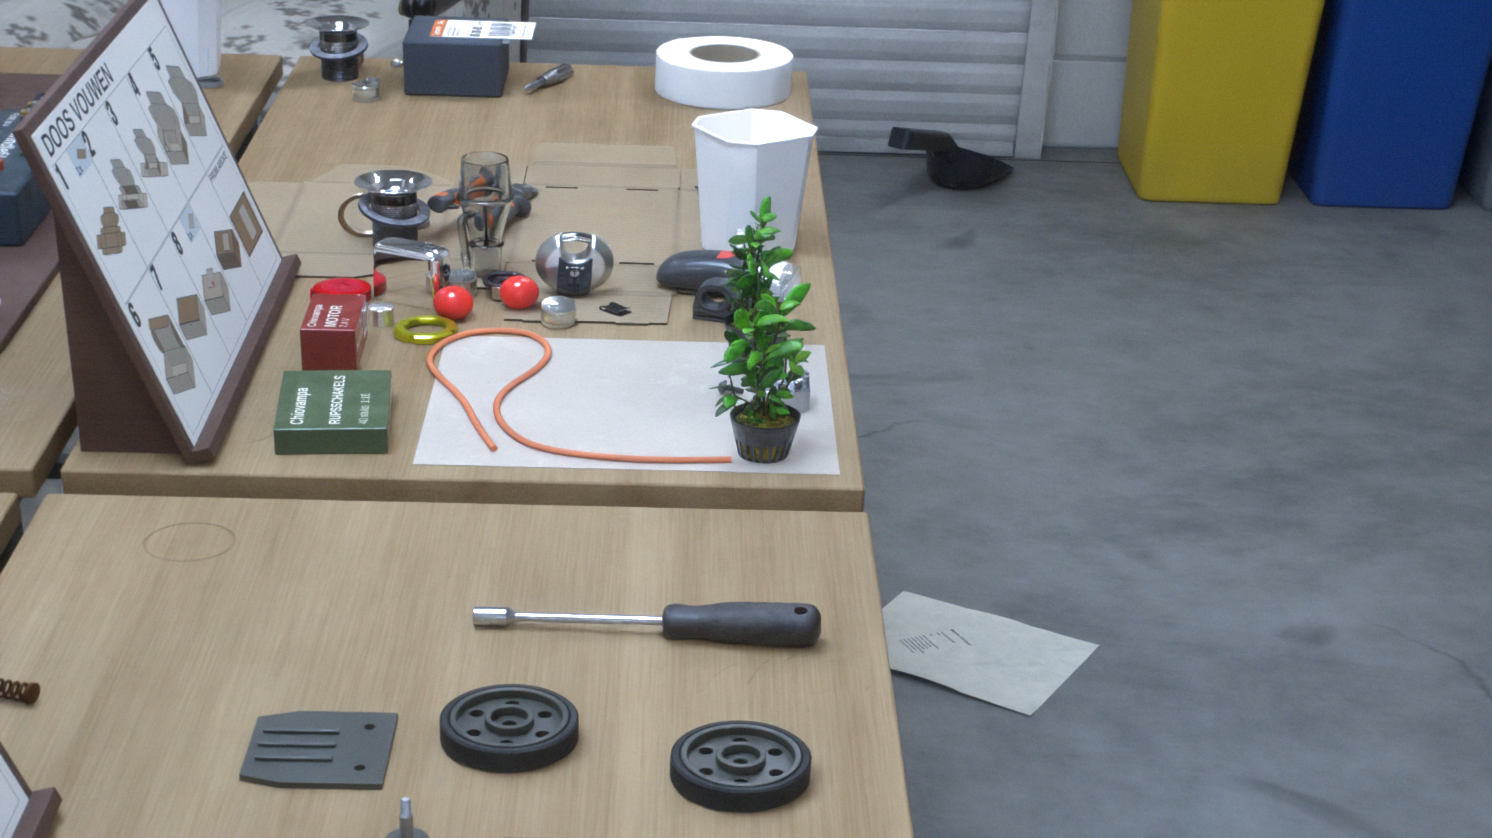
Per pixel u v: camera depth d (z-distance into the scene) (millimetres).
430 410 1919
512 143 2572
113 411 1806
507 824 1388
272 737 1455
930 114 4890
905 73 4841
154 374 1771
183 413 1806
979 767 2783
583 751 1463
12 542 1857
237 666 1540
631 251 2271
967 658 3009
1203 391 3841
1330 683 2996
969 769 2778
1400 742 2872
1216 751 2836
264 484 1805
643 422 1915
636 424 1911
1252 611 3162
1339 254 4471
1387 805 2744
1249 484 3525
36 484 1807
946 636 3060
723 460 1848
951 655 3015
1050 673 2989
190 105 2049
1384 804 2746
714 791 1402
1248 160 4663
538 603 1633
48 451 1838
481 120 2644
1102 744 2840
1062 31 4881
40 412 1887
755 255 2025
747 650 1586
